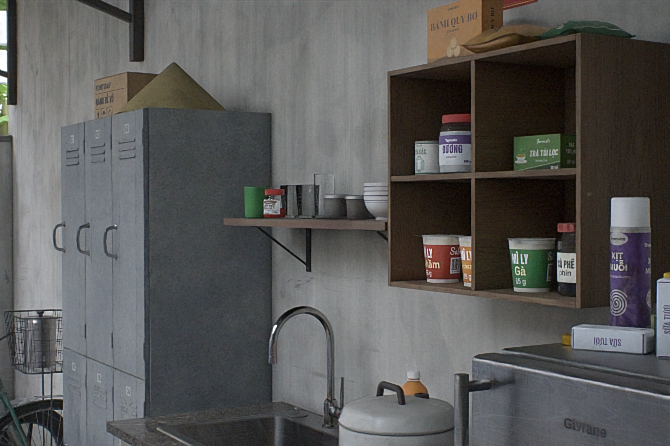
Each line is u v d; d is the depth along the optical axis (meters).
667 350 1.491
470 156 2.210
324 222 2.648
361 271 2.941
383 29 2.831
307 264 3.195
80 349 3.753
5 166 6.389
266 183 3.400
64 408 3.937
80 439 3.766
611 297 1.688
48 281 5.735
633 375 1.386
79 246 3.630
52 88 5.626
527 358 1.568
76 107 5.253
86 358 3.692
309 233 3.189
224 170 3.319
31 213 6.031
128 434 2.884
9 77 6.272
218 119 3.305
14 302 6.404
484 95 2.105
